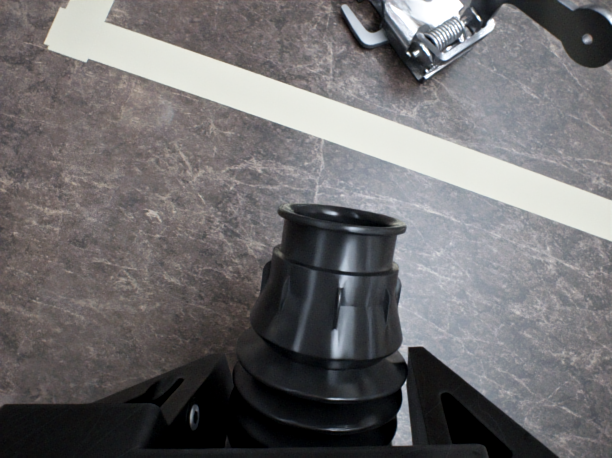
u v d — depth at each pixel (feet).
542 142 0.839
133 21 0.807
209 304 0.767
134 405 0.260
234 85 0.808
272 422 0.358
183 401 0.308
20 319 0.742
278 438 0.346
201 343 0.759
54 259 0.756
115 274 0.761
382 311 0.348
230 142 0.797
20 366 0.735
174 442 0.281
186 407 0.305
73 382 0.738
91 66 0.794
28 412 0.262
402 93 0.829
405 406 0.772
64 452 0.237
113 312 0.754
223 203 0.786
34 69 0.786
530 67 0.853
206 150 0.793
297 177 0.799
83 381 0.739
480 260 0.808
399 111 0.825
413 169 0.815
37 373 0.735
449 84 0.838
